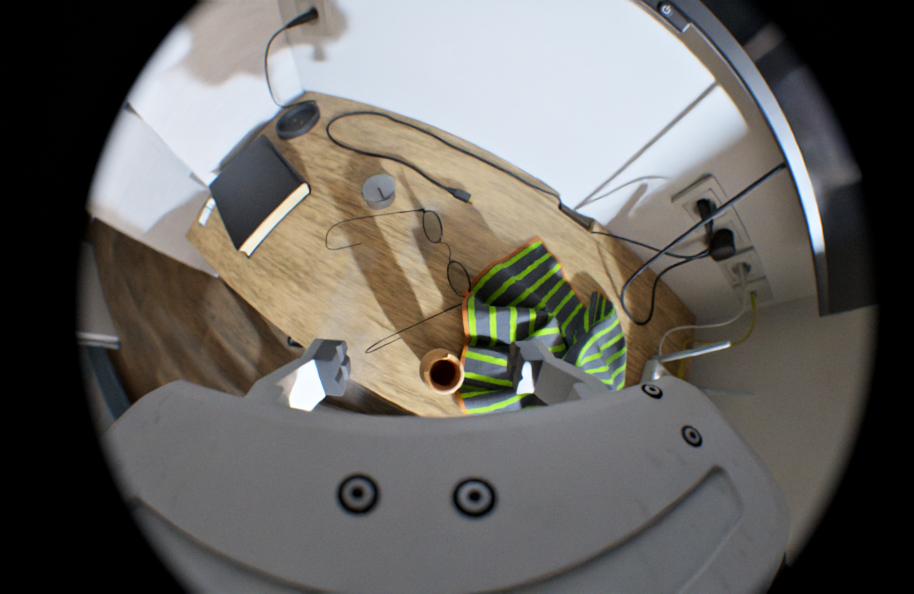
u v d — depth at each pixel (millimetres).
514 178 351
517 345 98
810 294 137
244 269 222
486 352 265
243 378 634
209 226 208
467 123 314
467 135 338
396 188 299
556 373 85
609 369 308
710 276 311
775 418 156
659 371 319
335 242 265
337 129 294
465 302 261
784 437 123
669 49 94
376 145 305
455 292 287
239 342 656
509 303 290
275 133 263
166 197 266
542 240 339
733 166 145
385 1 132
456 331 283
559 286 329
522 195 347
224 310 651
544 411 54
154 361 428
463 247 306
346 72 254
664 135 183
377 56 221
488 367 264
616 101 184
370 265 272
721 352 336
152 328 449
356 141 298
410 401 255
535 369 91
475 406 246
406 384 257
